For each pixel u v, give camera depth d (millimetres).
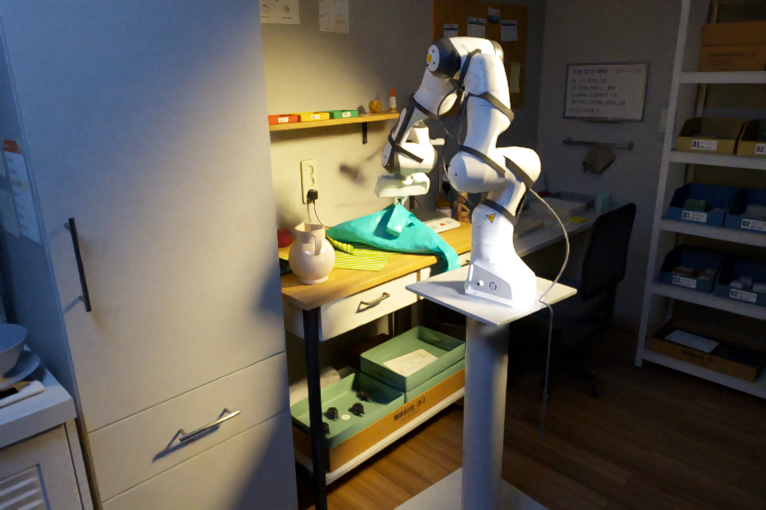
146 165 1230
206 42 1271
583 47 3097
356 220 2038
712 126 2684
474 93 1432
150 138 1225
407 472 2146
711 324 2947
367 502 2001
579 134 3224
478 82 1423
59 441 1187
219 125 1333
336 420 2089
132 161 1207
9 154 1175
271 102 2053
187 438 1393
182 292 1352
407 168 1800
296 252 1670
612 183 3152
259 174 1439
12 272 1440
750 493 2009
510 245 1510
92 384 1243
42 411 1132
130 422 1324
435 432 2381
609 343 3120
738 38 2315
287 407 1668
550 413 2497
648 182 3012
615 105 3033
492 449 1673
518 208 3033
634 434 2344
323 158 2277
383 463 2198
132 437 1336
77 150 1127
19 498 1155
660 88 2866
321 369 2346
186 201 1313
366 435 1980
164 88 1225
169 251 1308
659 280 2730
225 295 1439
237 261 1444
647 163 2994
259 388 1579
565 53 3176
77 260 1129
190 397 1426
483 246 1495
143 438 1356
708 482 2066
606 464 2170
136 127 1199
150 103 1210
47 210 1110
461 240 2123
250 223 1449
